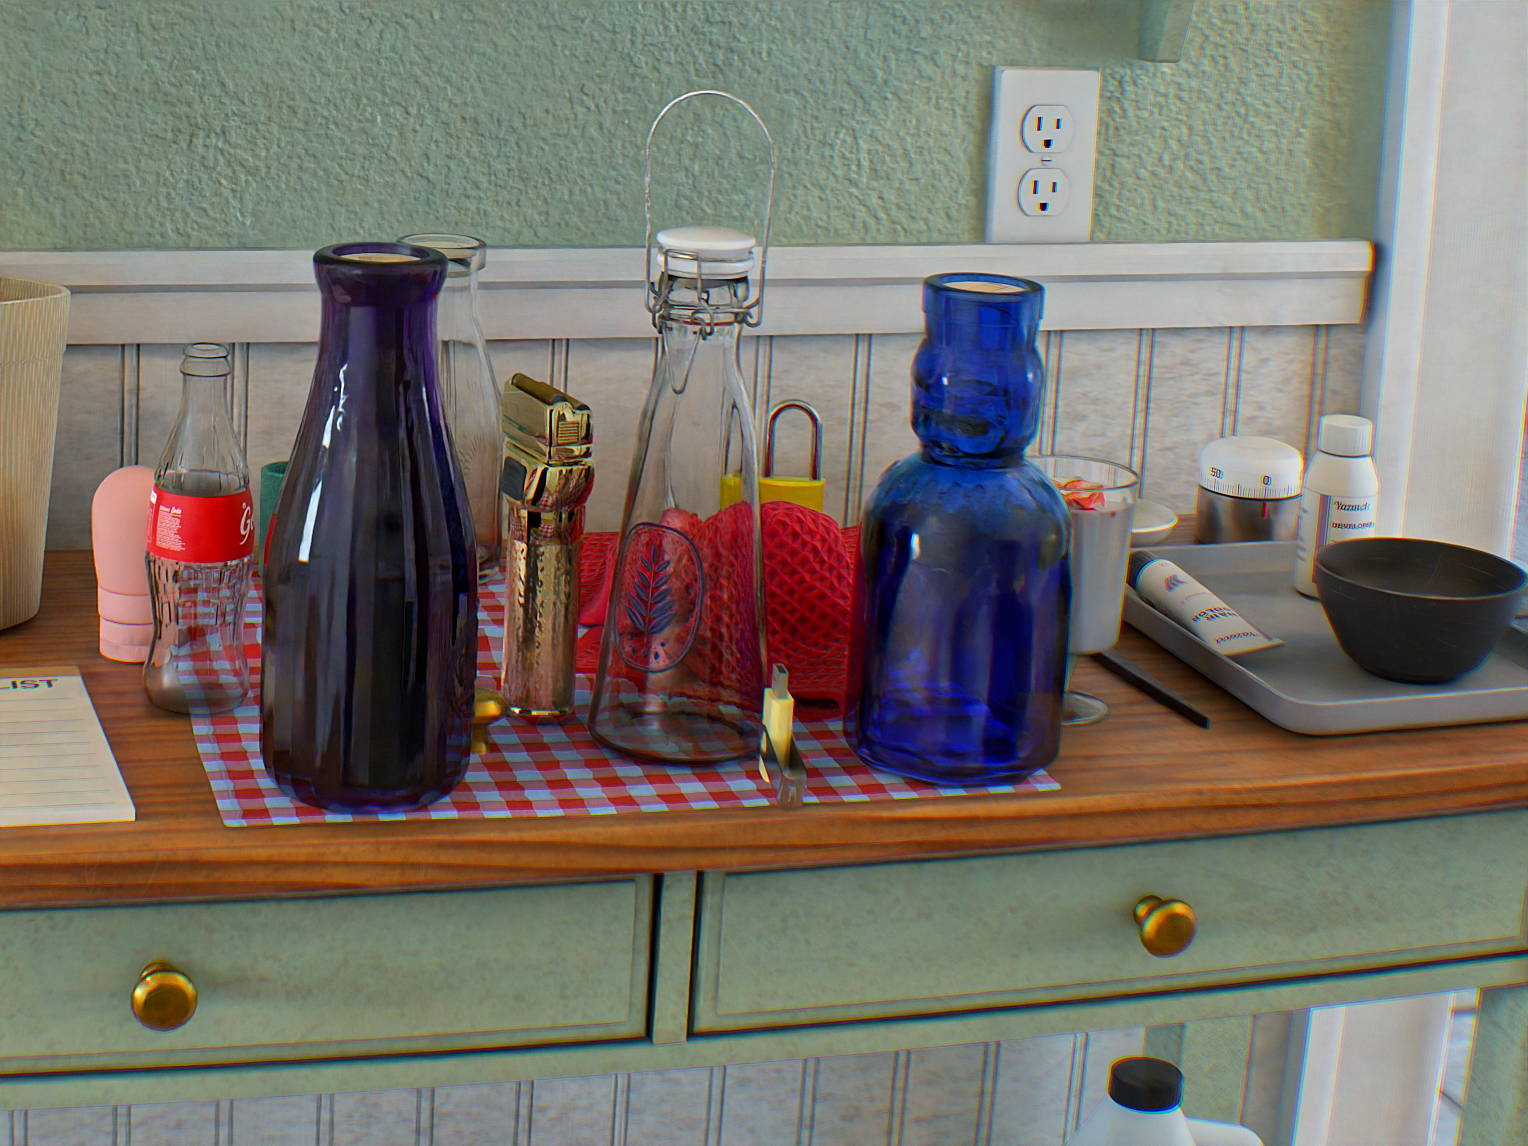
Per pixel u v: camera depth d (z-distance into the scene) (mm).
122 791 1221
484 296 1649
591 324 1665
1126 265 1718
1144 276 1724
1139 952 1302
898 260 1689
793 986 1269
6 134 1594
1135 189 1730
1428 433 1780
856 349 1710
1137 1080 1635
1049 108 1704
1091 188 1718
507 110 1647
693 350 1268
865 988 1276
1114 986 1305
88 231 1611
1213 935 1308
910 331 1706
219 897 1212
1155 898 1296
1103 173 1724
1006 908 1284
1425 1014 1849
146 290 1610
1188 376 1756
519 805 1232
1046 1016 1300
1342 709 1324
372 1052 1238
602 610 1469
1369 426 1531
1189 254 1725
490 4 1635
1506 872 1337
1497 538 1799
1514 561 4418
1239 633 1430
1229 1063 1738
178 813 1214
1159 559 1522
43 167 1601
